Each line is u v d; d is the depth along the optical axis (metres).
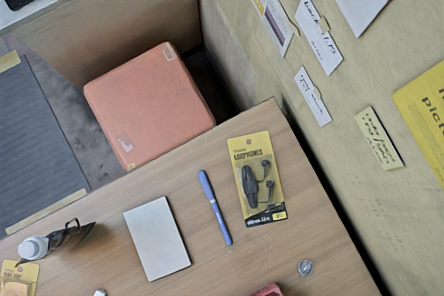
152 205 1.020
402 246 0.805
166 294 1.015
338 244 1.025
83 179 1.952
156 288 1.017
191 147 1.044
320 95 0.813
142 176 1.038
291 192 1.035
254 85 1.344
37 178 1.952
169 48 1.545
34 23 1.178
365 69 0.597
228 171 1.039
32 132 1.969
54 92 1.989
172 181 1.037
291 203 1.033
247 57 1.244
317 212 1.031
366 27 0.531
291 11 0.749
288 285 1.017
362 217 0.954
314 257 1.023
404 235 0.768
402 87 0.517
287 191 1.035
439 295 0.751
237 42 1.271
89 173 1.958
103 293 1.006
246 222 1.028
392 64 0.525
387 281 1.018
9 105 1.979
